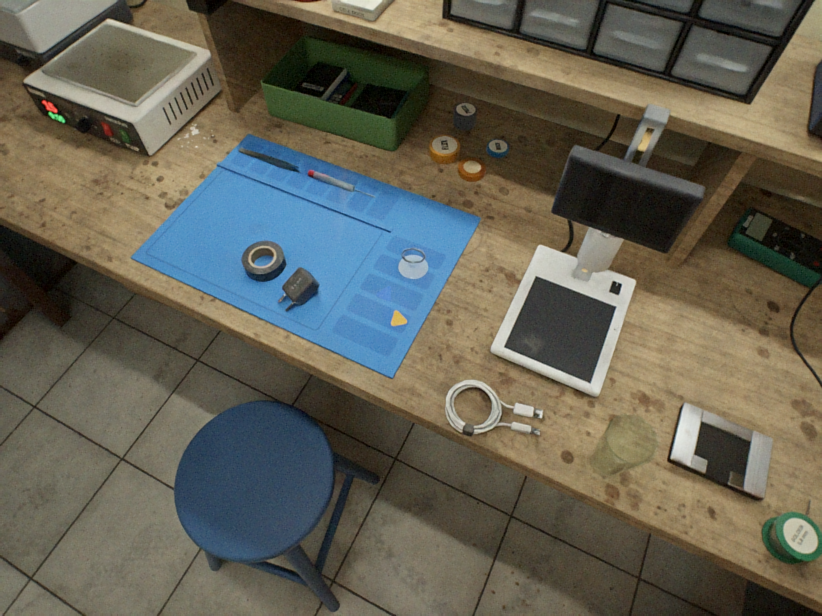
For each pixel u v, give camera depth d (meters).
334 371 0.717
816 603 0.578
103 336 1.633
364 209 0.863
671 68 0.651
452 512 1.364
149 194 0.887
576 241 0.834
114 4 1.097
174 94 0.917
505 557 1.308
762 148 0.595
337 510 1.184
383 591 1.269
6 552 1.310
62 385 1.547
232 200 0.874
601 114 0.929
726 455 0.645
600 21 0.641
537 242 0.833
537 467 0.650
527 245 0.829
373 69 1.005
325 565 1.299
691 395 0.699
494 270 0.804
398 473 1.416
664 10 0.588
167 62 0.934
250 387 1.545
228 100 0.977
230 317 0.762
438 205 0.867
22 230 0.862
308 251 0.818
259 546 0.908
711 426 0.662
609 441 0.667
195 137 0.960
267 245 0.799
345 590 1.270
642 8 0.595
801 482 0.639
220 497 0.952
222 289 0.782
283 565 1.299
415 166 0.920
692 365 0.721
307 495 0.953
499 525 1.347
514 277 0.798
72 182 0.902
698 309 0.768
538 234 0.841
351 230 0.840
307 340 0.742
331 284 0.786
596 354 0.709
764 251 0.791
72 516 1.356
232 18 0.892
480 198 0.881
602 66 0.661
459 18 0.707
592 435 0.671
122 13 1.119
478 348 0.735
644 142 0.557
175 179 0.905
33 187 0.896
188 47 0.970
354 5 0.705
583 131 0.972
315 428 1.017
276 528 0.924
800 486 0.636
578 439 0.668
